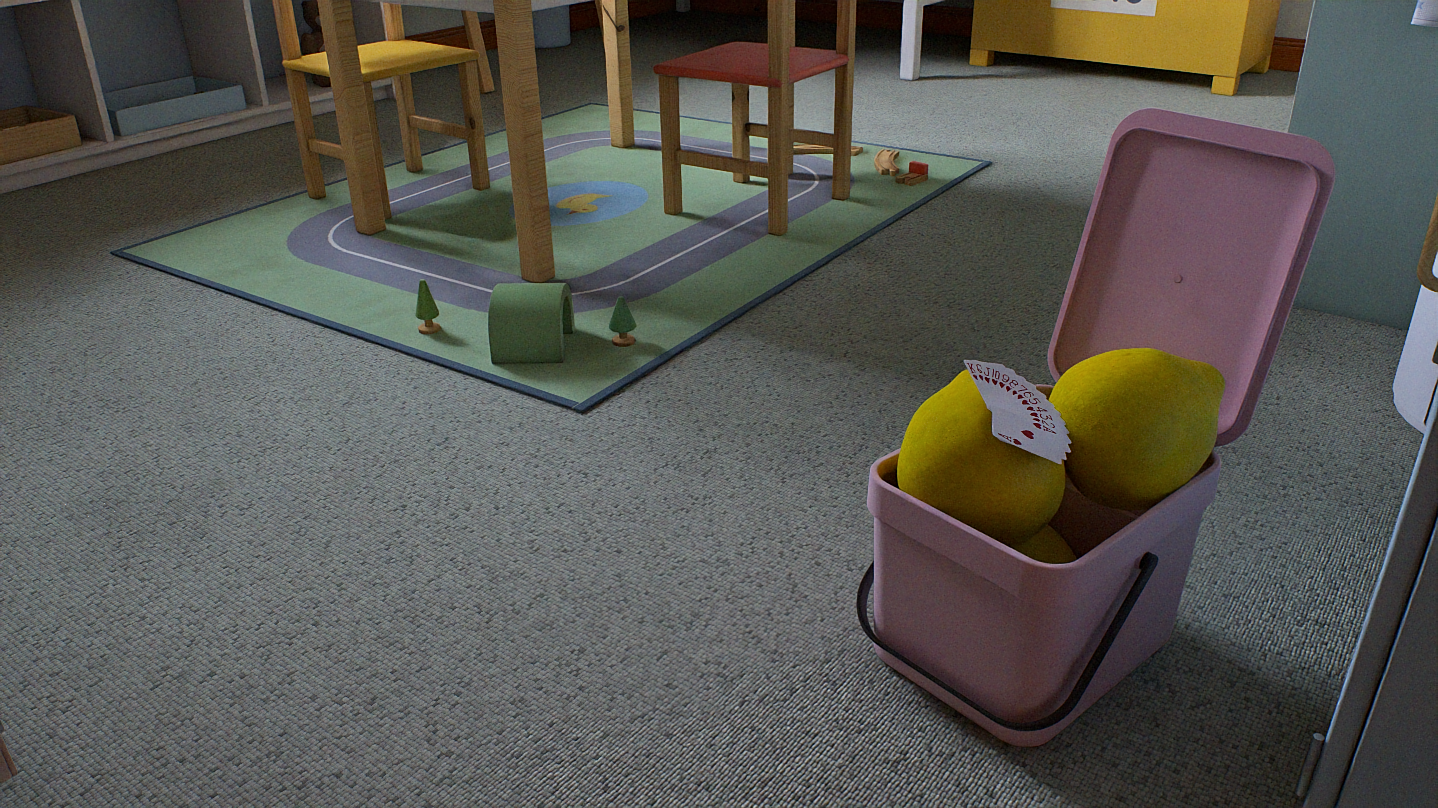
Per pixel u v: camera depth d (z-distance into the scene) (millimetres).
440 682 969
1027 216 2071
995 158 2429
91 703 949
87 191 2354
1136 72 3240
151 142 2597
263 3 3030
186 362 1568
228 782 868
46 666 992
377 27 3015
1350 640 992
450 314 1692
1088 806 832
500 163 2448
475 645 1013
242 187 2347
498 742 904
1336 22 1492
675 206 2086
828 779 863
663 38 3872
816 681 962
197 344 1623
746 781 863
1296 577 1077
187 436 1374
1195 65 2976
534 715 931
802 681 963
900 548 902
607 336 1608
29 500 1246
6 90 2564
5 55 2541
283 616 1054
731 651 1000
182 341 1634
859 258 1887
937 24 3849
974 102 2914
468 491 1249
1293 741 884
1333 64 1515
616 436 1355
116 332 1669
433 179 2347
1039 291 1743
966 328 1621
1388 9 1449
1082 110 2820
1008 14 3232
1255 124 2676
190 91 2869
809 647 1002
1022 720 867
